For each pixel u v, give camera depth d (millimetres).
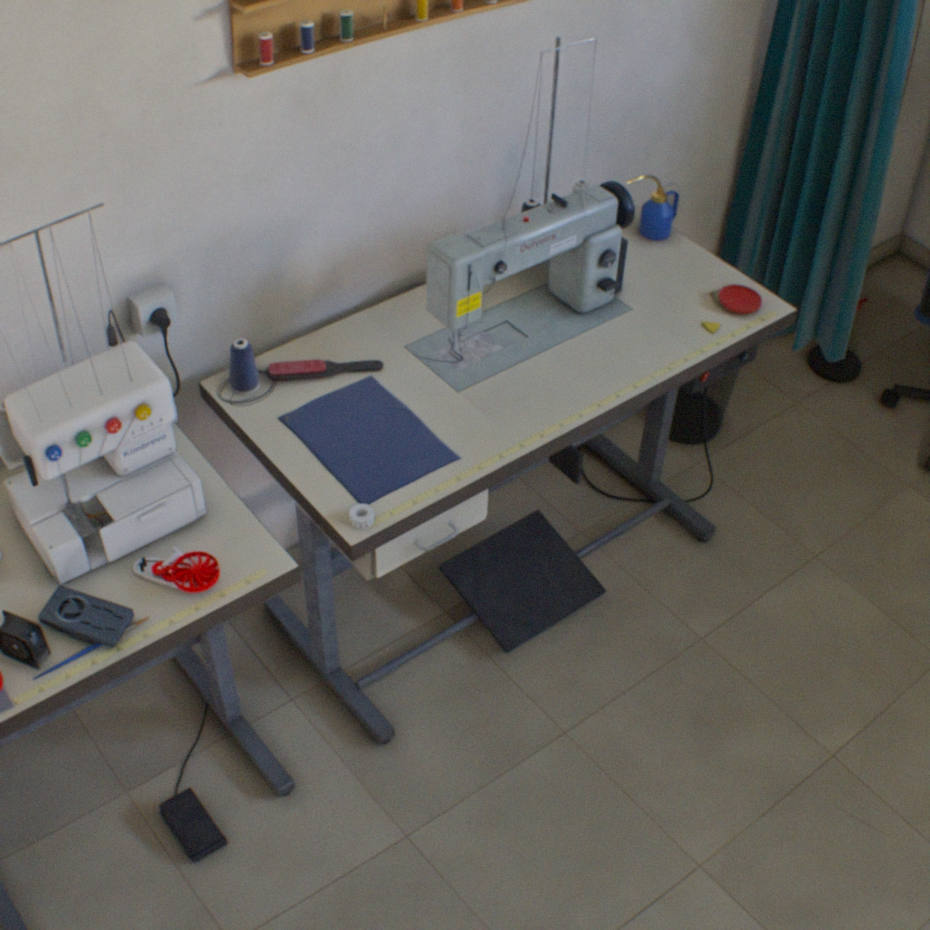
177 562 1970
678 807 2531
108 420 1869
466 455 2222
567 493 3226
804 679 2790
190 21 1907
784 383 3599
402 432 2259
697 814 2518
